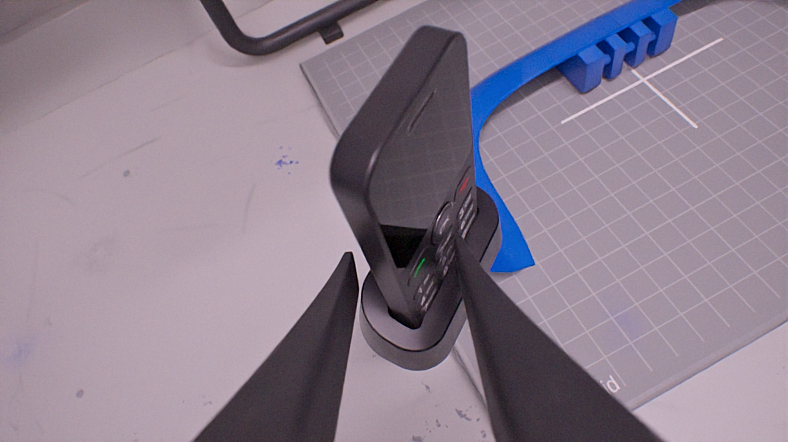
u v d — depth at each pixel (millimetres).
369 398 385
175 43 653
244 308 447
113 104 631
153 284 481
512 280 387
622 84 456
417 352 200
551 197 415
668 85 445
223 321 445
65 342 469
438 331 203
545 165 431
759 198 377
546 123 453
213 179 531
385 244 143
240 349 428
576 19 508
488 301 143
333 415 132
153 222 519
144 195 541
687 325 345
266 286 453
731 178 390
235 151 544
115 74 650
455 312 207
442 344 206
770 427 321
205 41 654
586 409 95
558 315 367
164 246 501
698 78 442
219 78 611
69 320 481
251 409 109
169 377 429
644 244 379
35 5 594
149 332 455
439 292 209
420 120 134
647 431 87
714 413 332
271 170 520
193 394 417
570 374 106
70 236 535
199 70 627
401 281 166
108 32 608
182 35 649
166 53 658
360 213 131
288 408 108
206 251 487
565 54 431
